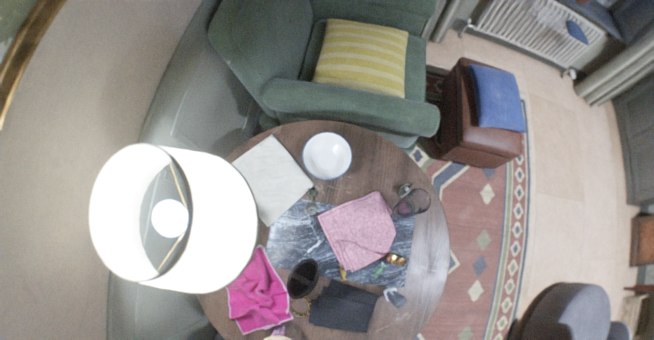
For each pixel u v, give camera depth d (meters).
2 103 0.184
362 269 0.745
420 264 0.749
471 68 1.247
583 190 1.550
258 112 1.541
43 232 0.309
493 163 1.401
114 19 0.407
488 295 1.382
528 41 1.605
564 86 1.788
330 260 0.751
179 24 0.650
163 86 0.643
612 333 0.892
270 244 0.761
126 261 0.362
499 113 1.138
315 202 0.785
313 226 0.775
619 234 1.443
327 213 0.778
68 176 0.377
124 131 0.541
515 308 1.349
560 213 1.508
